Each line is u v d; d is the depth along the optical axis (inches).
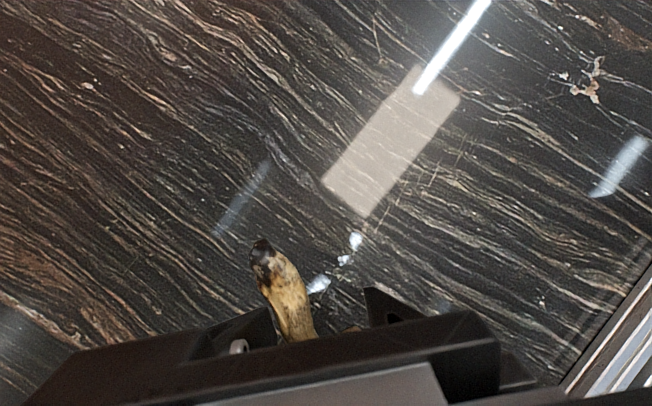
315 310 12.54
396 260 12.64
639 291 12.34
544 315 12.63
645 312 11.63
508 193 12.79
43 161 12.63
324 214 12.68
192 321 12.47
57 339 12.39
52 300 12.44
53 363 12.35
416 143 12.82
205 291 12.52
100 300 12.46
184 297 12.50
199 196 12.65
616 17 13.11
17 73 12.75
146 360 2.09
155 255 12.55
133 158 12.68
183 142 12.72
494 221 12.74
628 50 13.06
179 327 12.45
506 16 13.06
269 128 12.78
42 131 12.67
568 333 12.61
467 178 12.80
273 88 12.84
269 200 12.67
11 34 12.80
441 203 12.75
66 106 12.72
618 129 12.94
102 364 2.15
